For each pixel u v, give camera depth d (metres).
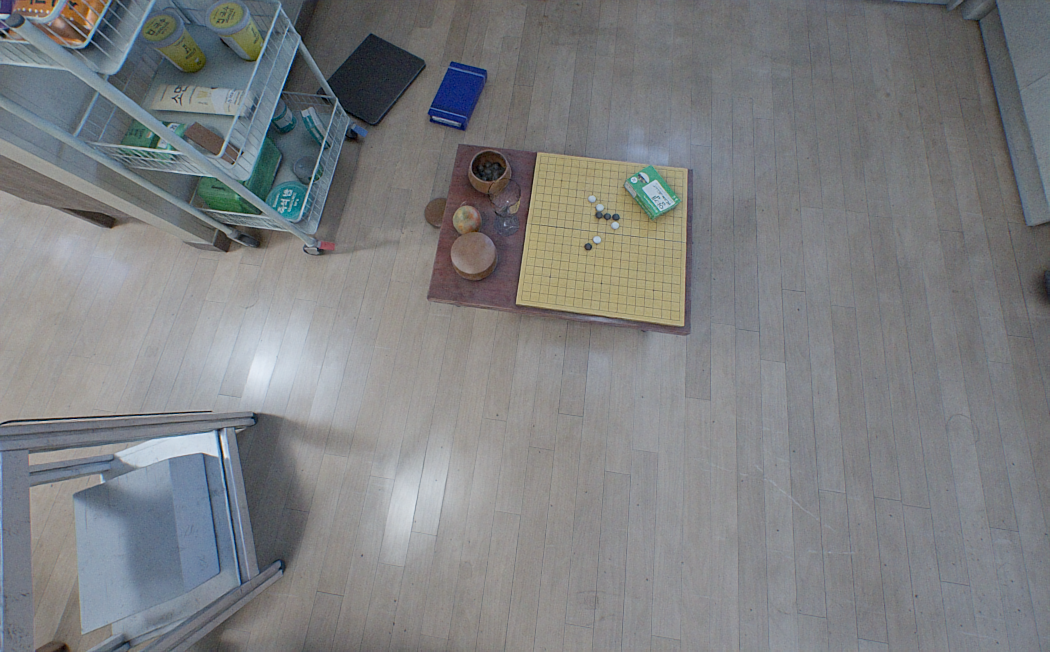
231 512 0.945
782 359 1.151
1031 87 1.235
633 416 1.116
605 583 1.006
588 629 0.980
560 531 1.041
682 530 1.035
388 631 0.988
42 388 1.174
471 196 1.045
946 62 1.427
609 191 1.022
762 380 1.135
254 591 0.904
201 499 0.920
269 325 1.212
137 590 0.807
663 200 0.980
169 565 0.818
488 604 0.999
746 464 1.076
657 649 0.966
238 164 0.831
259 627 0.996
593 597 0.998
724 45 1.471
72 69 0.549
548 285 0.955
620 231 0.990
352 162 1.366
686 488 1.062
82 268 1.278
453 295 0.971
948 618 0.970
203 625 0.767
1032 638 0.956
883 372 1.134
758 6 1.519
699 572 1.008
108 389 1.169
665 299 0.939
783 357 1.152
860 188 1.297
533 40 1.497
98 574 0.816
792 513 1.041
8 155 0.795
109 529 0.839
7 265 1.287
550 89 1.433
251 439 1.121
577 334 1.184
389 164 1.361
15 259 1.292
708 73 1.437
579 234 0.990
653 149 1.354
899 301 1.190
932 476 1.057
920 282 1.205
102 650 0.826
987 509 1.033
